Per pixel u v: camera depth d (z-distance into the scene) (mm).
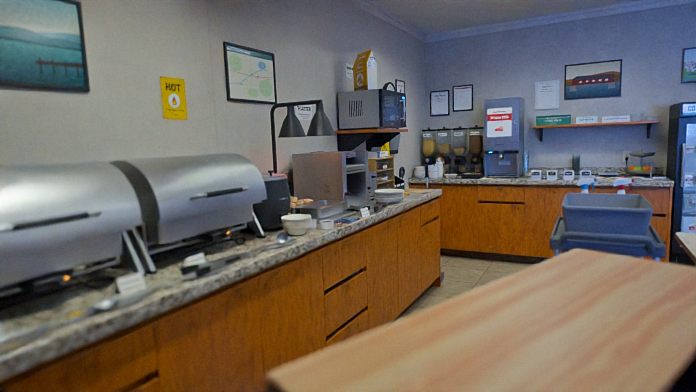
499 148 4697
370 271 2721
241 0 2616
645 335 887
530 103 4967
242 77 2629
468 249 4861
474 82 5237
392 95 3563
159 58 2132
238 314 1695
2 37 1556
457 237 4905
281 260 1889
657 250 1897
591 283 1202
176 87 2220
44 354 1069
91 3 1837
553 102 4844
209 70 2413
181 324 1457
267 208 2258
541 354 826
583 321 963
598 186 4211
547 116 4720
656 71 4369
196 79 2335
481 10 4455
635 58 4439
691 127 4022
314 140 3350
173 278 1548
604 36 4544
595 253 1497
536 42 4859
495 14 4622
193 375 1508
